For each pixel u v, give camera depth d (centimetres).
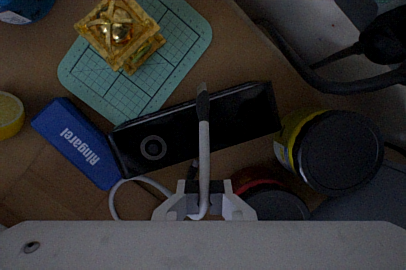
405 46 13.2
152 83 31.3
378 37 13.7
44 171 32.7
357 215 29.8
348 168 25.9
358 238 10.9
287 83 32.4
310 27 30.0
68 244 10.6
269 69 31.9
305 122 27.1
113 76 30.9
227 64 31.5
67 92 31.2
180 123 23.8
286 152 28.5
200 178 15.6
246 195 26.6
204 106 16.8
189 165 34.0
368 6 15.4
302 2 27.4
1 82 30.6
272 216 26.6
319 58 34.4
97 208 34.2
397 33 13.0
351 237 10.9
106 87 31.1
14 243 10.7
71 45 30.1
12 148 32.3
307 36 32.2
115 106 31.6
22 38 29.7
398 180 28.9
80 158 29.5
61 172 32.9
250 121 23.3
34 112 31.5
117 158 24.4
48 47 30.1
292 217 26.7
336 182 26.1
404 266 9.7
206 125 16.0
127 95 31.4
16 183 32.9
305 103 33.0
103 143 29.8
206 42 30.6
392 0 13.8
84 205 34.0
